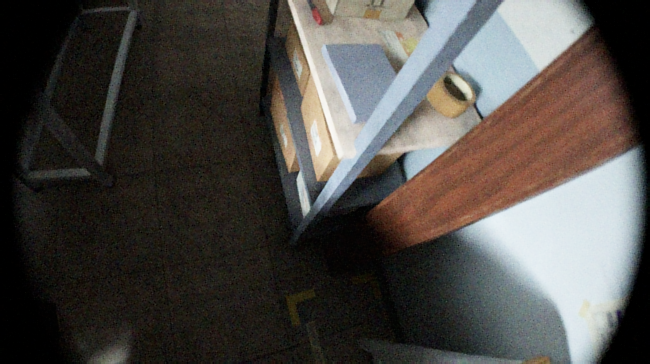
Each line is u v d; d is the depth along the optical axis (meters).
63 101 1.248
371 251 0.883
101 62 1.388
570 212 0.527
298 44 0.957
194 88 1.489
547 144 0.348
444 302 0.945
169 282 1.112
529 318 0.643
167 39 1.564
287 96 1.012
